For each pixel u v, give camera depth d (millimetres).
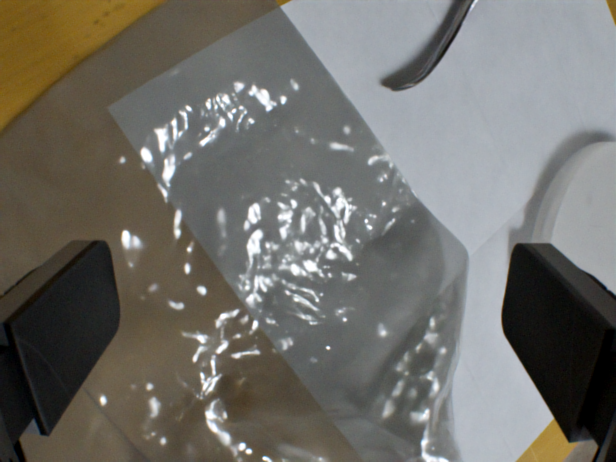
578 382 67
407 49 252
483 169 283
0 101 176
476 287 291
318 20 229
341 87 239
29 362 65
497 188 290
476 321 295
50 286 73
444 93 265
